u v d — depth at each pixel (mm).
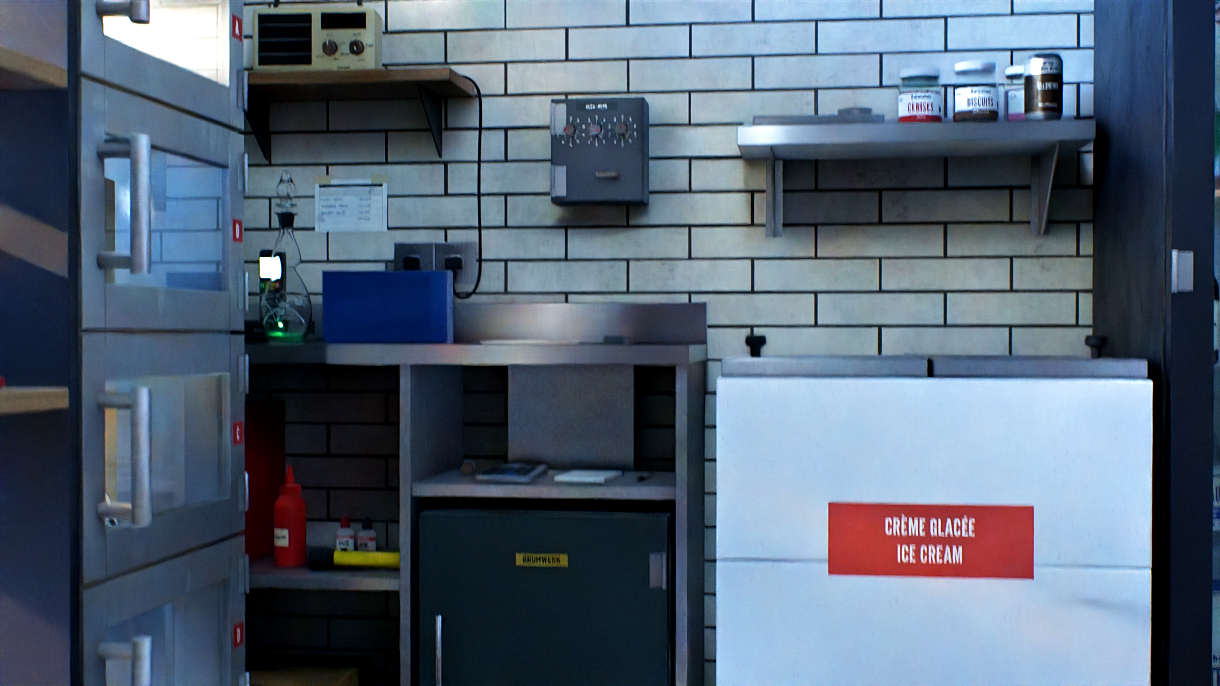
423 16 2986
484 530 2571
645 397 2935
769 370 2253
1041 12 2826
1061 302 2824
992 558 2204
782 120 2672
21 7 1828
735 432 2254
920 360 2223
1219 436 2713
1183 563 2174
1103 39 2680
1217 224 2709
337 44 2865
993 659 2206
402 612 2594
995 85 2670
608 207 2940
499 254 2971
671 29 2920
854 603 2232
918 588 2219
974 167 2843
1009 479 2199
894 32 2862
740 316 2907
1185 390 2171
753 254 2902
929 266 2857
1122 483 2178
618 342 2683
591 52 2941
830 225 2885
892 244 2866
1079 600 2188
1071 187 2823
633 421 2837
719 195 2910
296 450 3033
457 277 2971
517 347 2540
